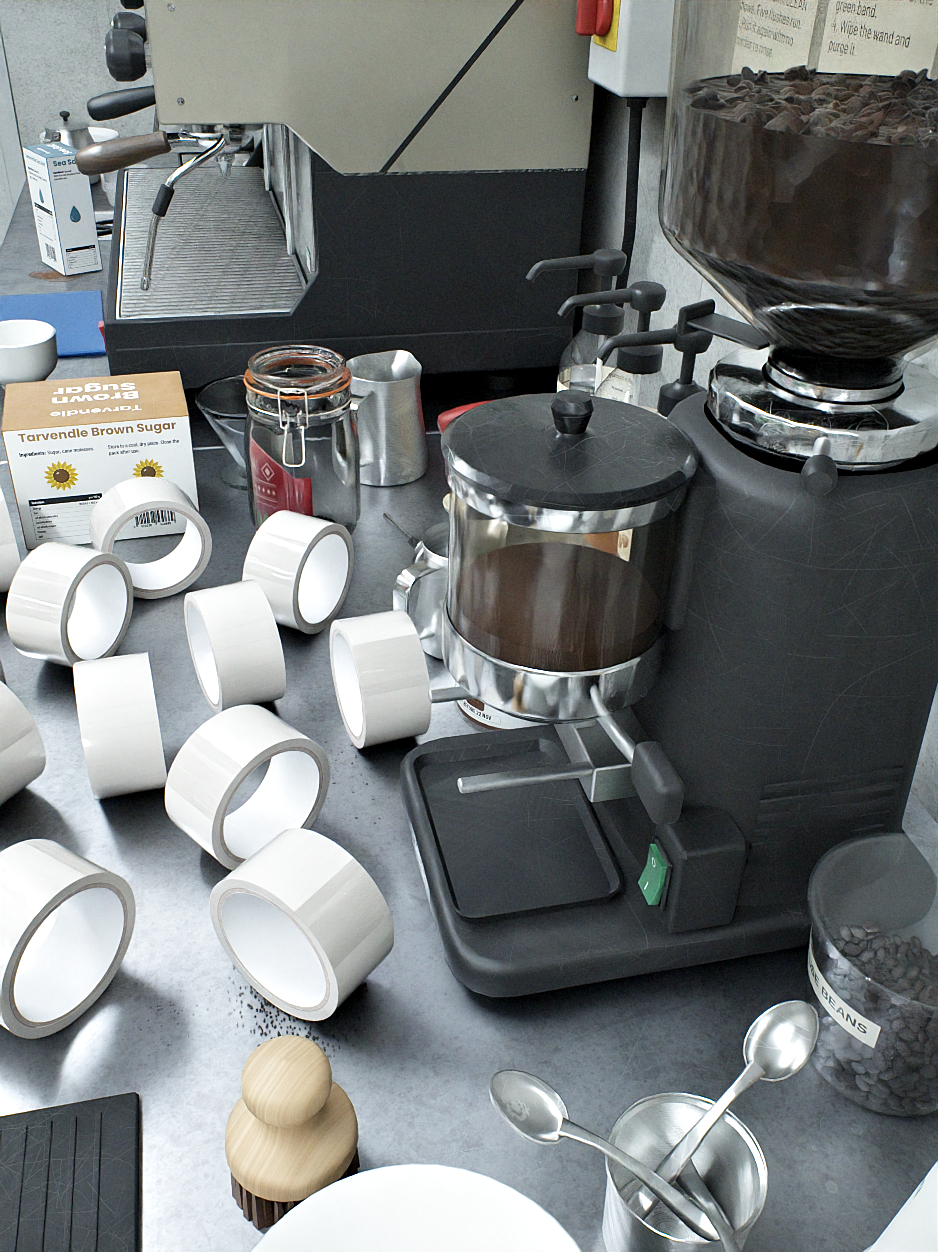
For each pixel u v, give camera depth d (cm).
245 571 92.3
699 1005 66.2
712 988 67.2
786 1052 54.6
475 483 54.5
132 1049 62.7
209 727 71.3
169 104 113.0
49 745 83.6
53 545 89.1
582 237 143.6
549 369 148.5
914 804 81.1
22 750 74.6
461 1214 48.3
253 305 128.3
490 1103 60.6
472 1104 60.5
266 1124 53.1
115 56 112.2
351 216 122.8
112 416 103.0
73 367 144.2
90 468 103.9
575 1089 61.4
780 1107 60.9
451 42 115.7
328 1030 64.0
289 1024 64.3
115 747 73.8
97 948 65.9
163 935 69.3
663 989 67.1
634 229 121.4
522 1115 51.9
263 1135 53.3
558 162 124.7
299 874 61.0
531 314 133.5
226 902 63.8
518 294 131.8
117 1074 61.4
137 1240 53.7
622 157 128.0
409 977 67.2
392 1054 62.9
